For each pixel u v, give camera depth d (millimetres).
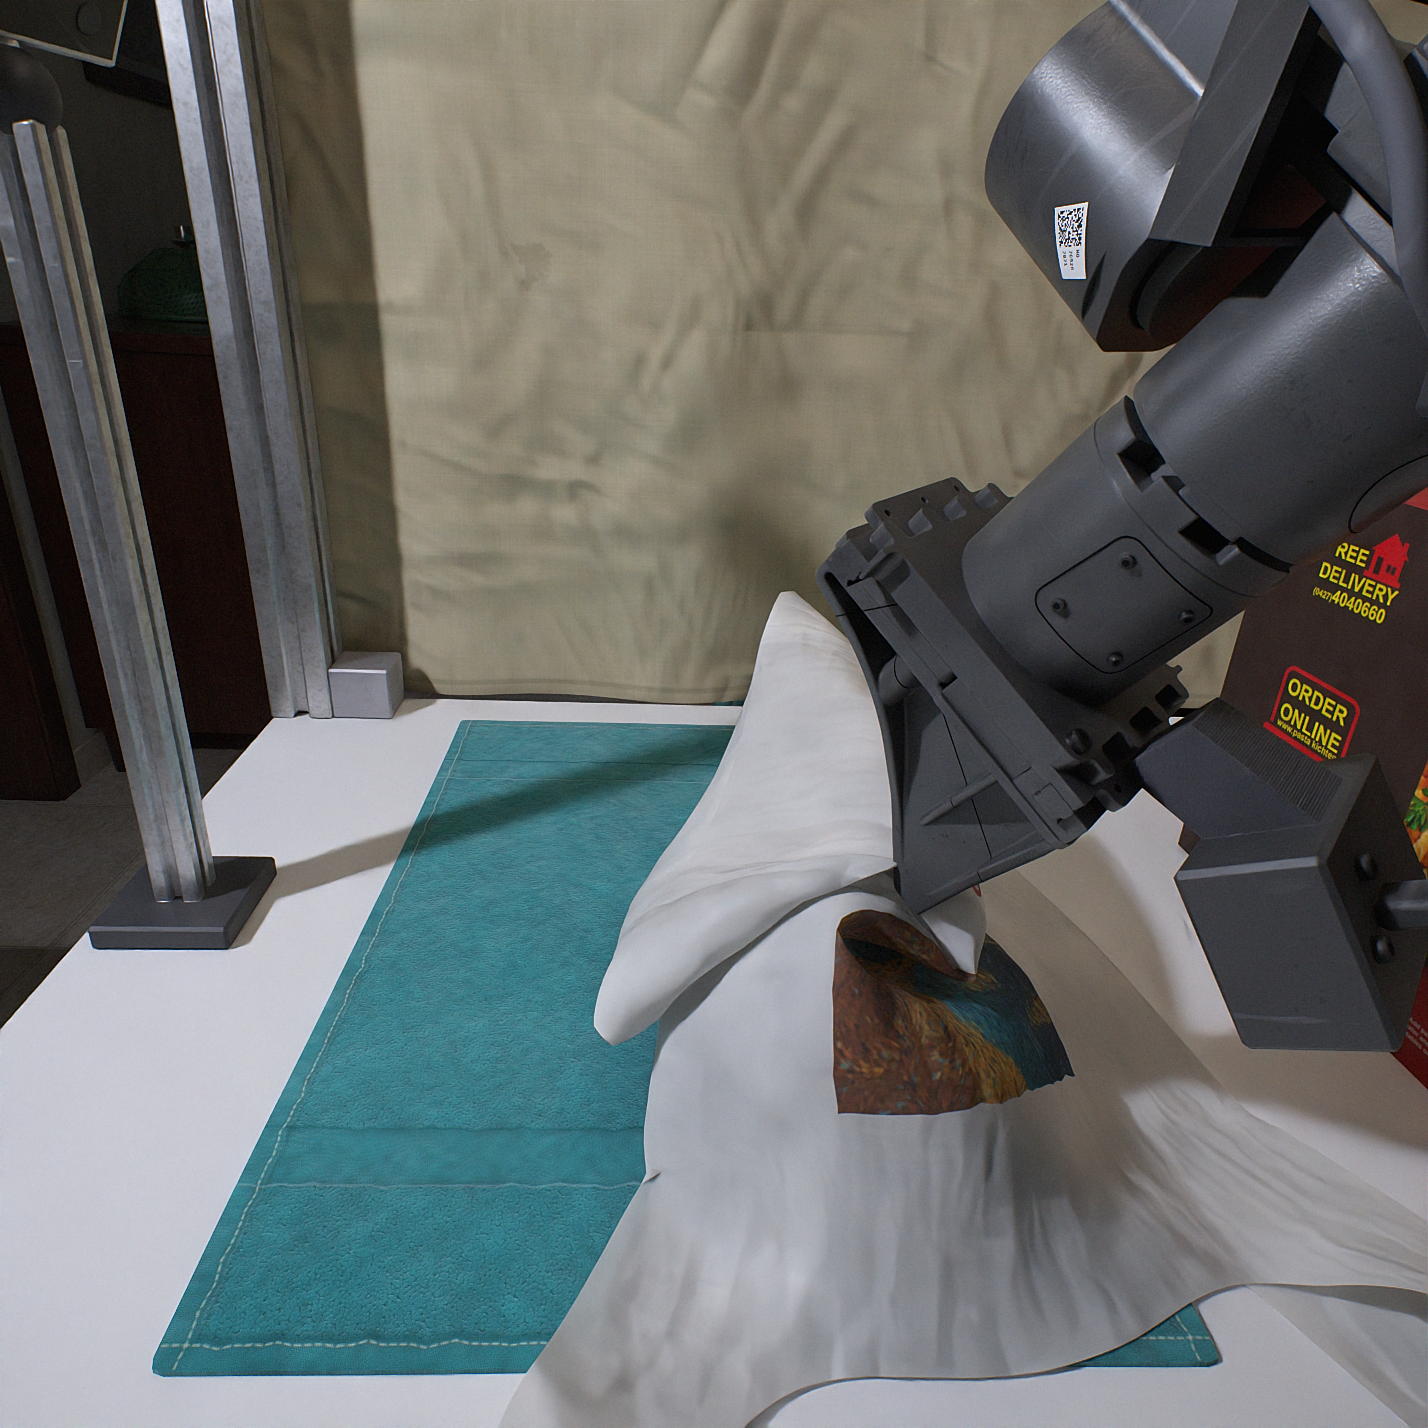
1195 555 211
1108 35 213
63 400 366
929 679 264
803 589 697
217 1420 269
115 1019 402
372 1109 362
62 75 1861
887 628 267
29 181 335
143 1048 388
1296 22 172
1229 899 223
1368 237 185
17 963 1489
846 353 632
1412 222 151
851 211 598
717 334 611
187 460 1746
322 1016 404
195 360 1677
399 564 674
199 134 522
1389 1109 388
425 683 708
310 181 581
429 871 502
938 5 555
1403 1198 350
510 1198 330
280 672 648
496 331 613
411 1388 277
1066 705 244
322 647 643
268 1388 276
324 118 568
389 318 609
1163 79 207
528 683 714
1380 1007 211
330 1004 411
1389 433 185
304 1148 345
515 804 567
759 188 583
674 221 586
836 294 617
